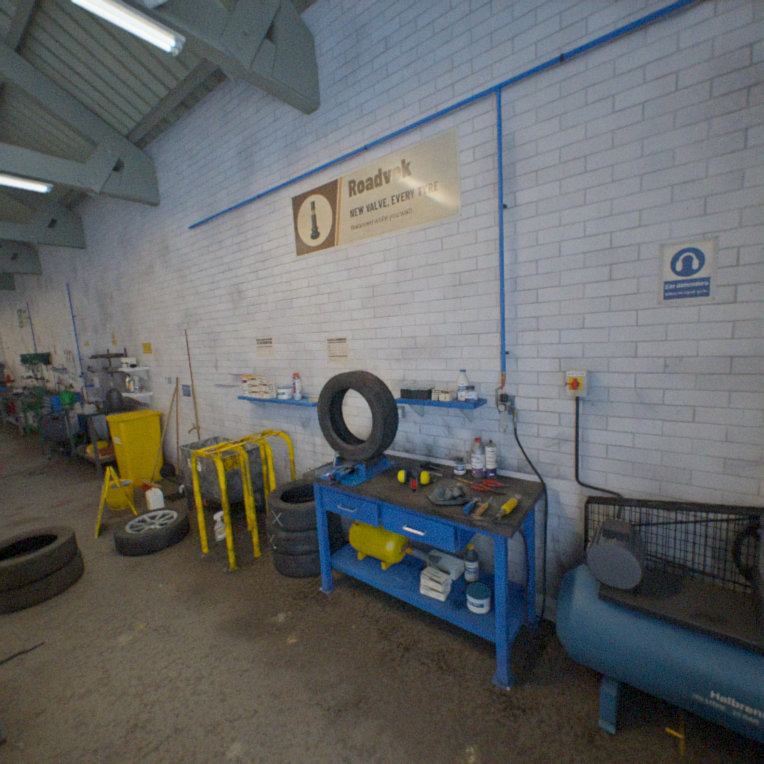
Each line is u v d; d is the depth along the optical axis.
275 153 3.092
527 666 1.948
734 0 1.440
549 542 2.177
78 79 3.747
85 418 7.468
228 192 3.556
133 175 4.152
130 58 3.400
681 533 1.715
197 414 4.576
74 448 6.001
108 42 3.292
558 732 1.626
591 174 1.797
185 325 4.437
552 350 2.017
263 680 1.962
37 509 4.293
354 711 1.771
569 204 1.871
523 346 2.106
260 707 1.819
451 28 2.094
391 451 2.799
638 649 1.516
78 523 3.881
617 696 1.645
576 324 1.929
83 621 2.471
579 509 2.050
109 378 6.289
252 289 3.547
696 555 1.763
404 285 2.522
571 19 1.758
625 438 1.870
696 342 1.653
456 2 2.058
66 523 3.898
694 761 1.490
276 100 2.998
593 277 1.854
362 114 2.528
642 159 1.674
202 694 1.905
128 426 4.651
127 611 2.539
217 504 4.127
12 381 10.854
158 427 4.933
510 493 2.031
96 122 3.882
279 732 1.698
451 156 2.197
